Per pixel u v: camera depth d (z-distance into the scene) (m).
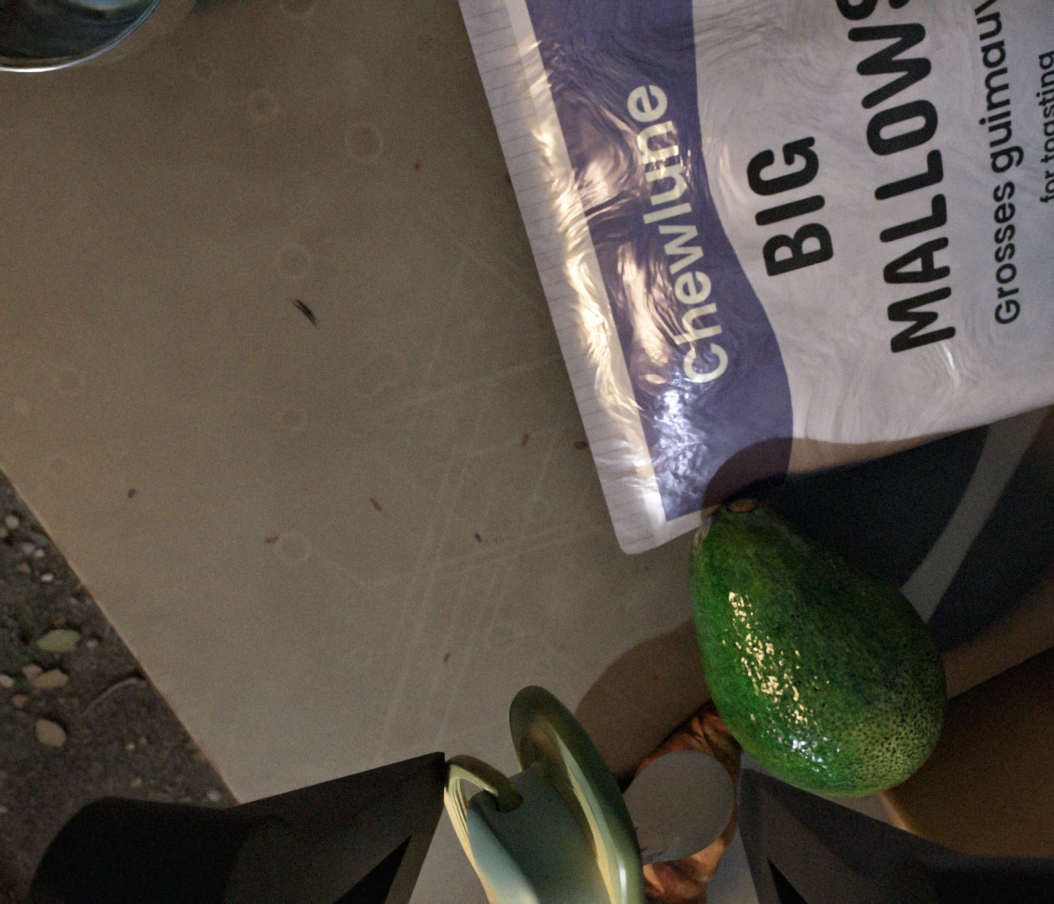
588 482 0.319
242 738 0.338
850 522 0.333
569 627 0.336
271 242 0.284
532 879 0.129
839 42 0.234
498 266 0.292
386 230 0.286
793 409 0.276
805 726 0.273
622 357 0.279
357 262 0.288
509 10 0.251
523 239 0.291
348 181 0.280
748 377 0.272
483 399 0.306
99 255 0.280
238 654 0.327
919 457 0.327
